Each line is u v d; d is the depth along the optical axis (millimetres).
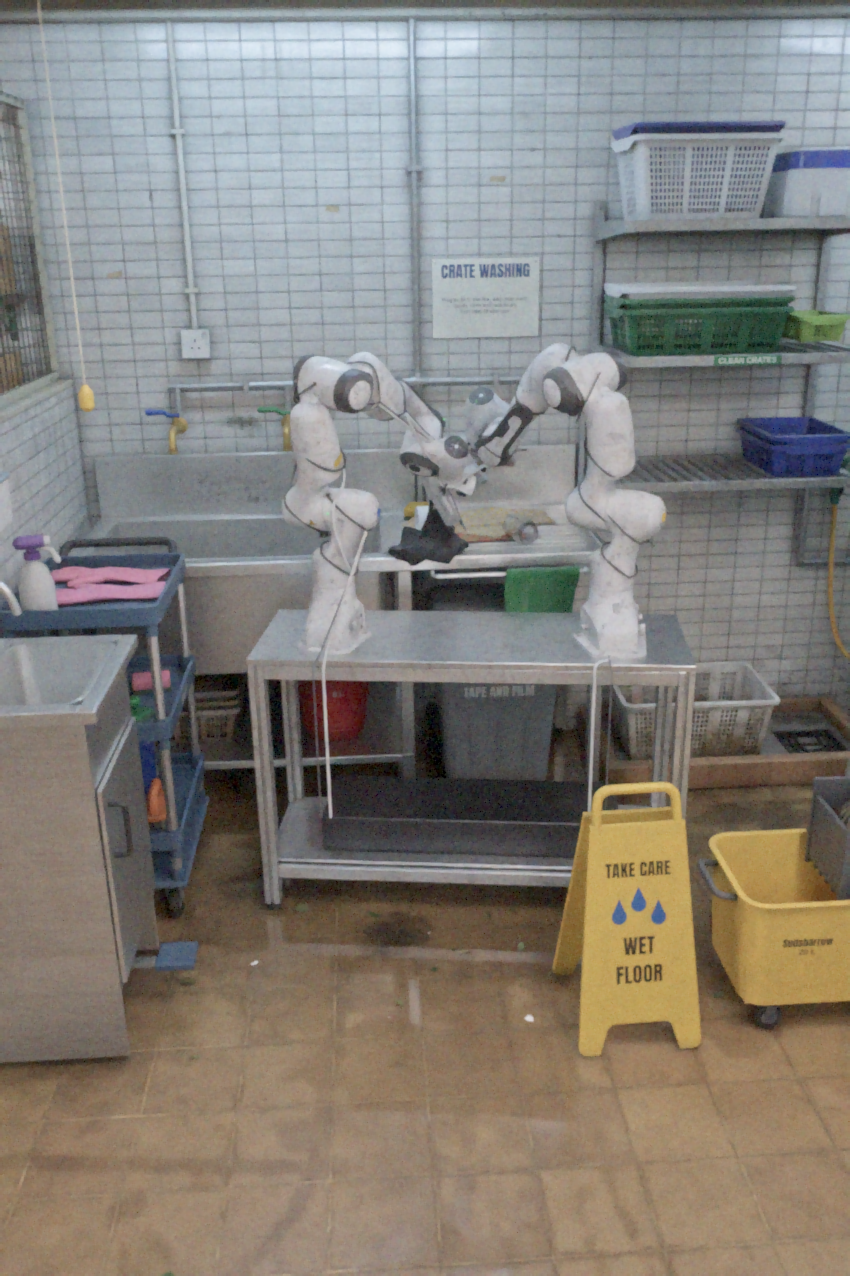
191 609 3209
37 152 3278
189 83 3240
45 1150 2213
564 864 2904
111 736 2378
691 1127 2244
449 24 3229
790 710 4042
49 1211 2074
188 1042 2504
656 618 2975
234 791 3636
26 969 2343
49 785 2198
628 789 2364
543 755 3535
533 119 3331
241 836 3362
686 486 3325
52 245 3369
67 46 3188
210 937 2879
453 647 2791
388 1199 2088
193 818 3178
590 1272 1935
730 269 3518
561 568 3128
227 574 3123
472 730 3471
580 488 2711
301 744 3443
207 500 3648
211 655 3267
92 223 3355
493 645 2800
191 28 3191
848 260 3531
